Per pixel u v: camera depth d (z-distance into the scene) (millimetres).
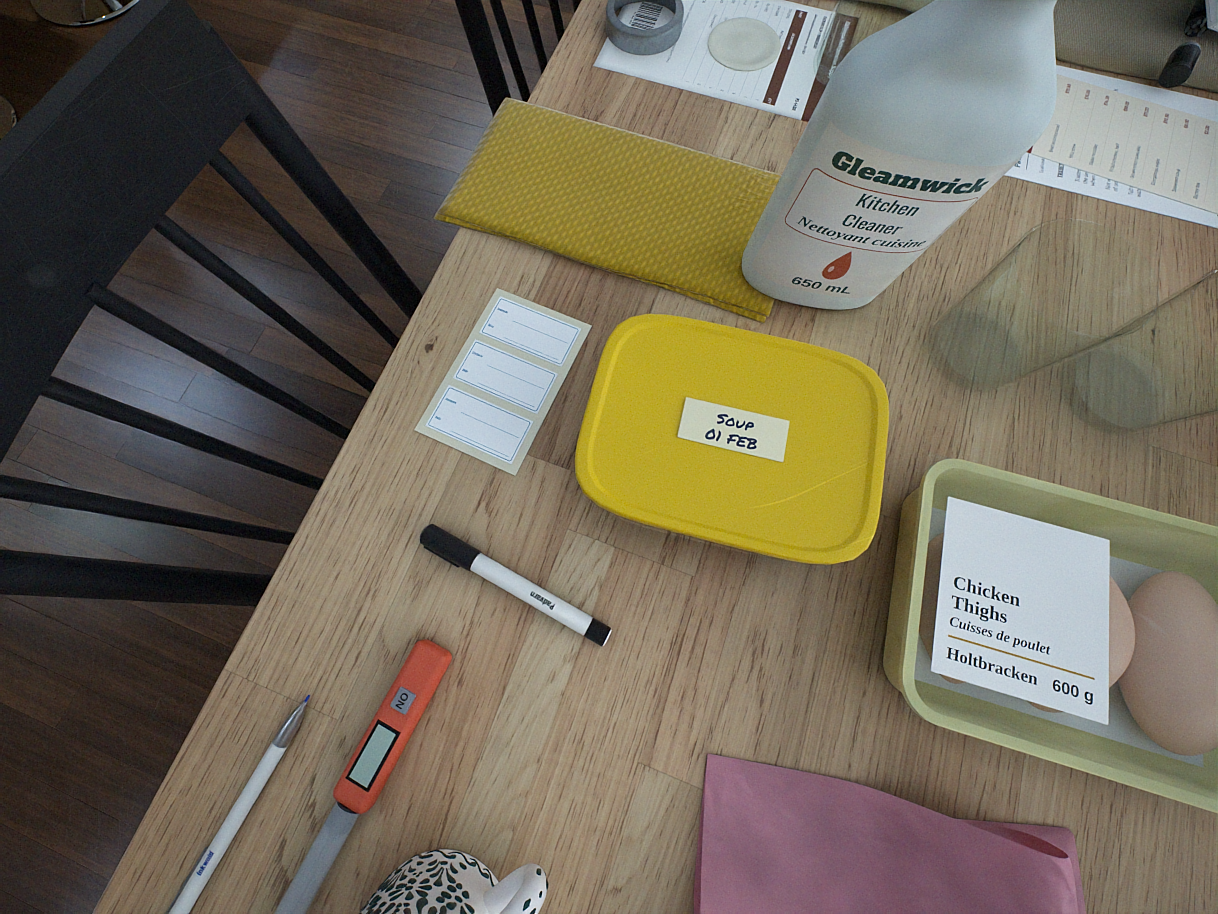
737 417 292
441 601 334
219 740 312
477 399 373
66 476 1142
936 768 302
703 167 429
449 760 307
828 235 314
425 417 370
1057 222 412
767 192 418
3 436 310
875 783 300
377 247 542
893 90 234
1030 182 424
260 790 299
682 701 314
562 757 306
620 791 301
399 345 388
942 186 267
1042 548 291
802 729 309
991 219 414
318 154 1399
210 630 1042
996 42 210
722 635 325
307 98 1460
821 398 295
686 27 481
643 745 308
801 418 292
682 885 287
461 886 261
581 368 381
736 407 295
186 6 327
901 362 378
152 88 327
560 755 307
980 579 287
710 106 453
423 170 1378
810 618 327
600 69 468
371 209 1343
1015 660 275
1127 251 403
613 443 289
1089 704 268
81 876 923
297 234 465
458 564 330
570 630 327
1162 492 347
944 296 394
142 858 295
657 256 401
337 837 296
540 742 309
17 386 312
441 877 263
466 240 415
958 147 245
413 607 333
